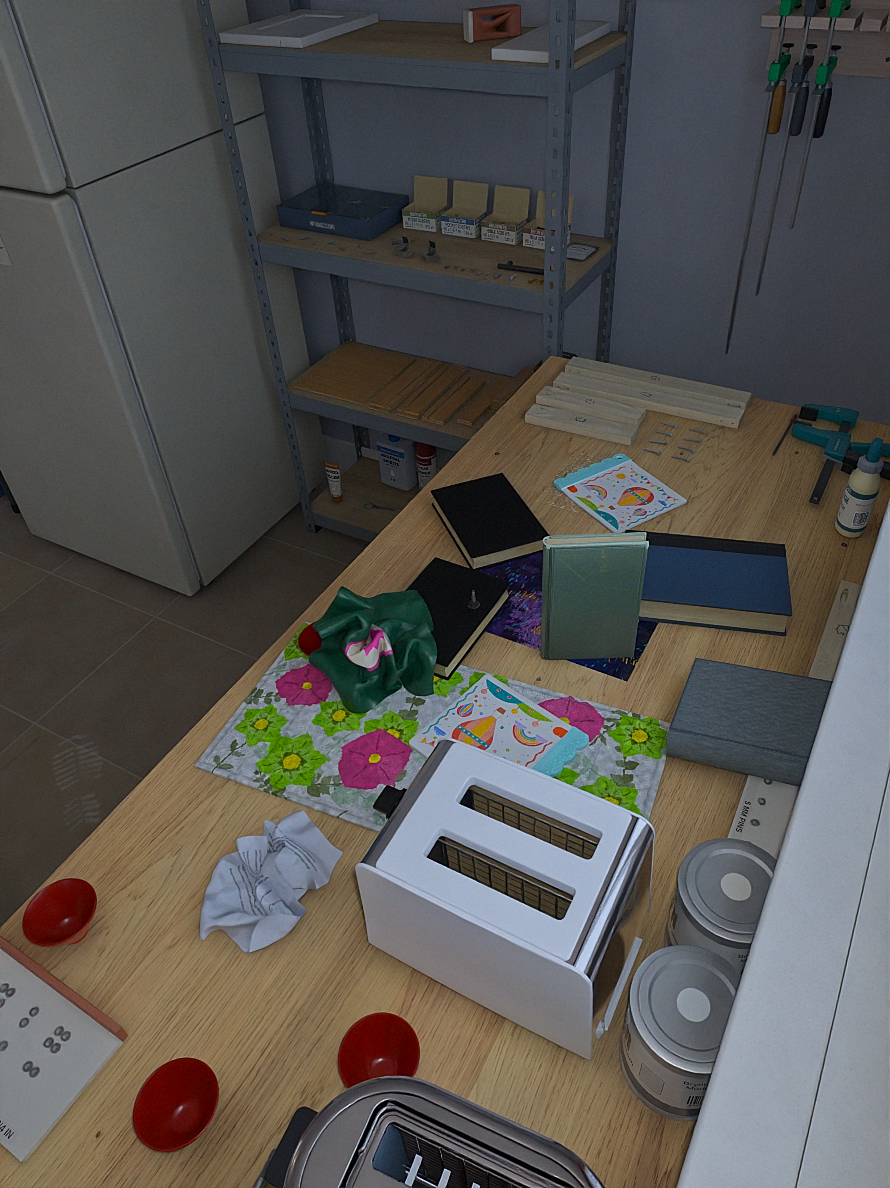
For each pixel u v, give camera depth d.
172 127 2.025
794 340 2.058
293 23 2.000
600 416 1.683
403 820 0.808
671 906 0.878
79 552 2.762
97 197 1.905
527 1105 0.802
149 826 1.045
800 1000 0.659
